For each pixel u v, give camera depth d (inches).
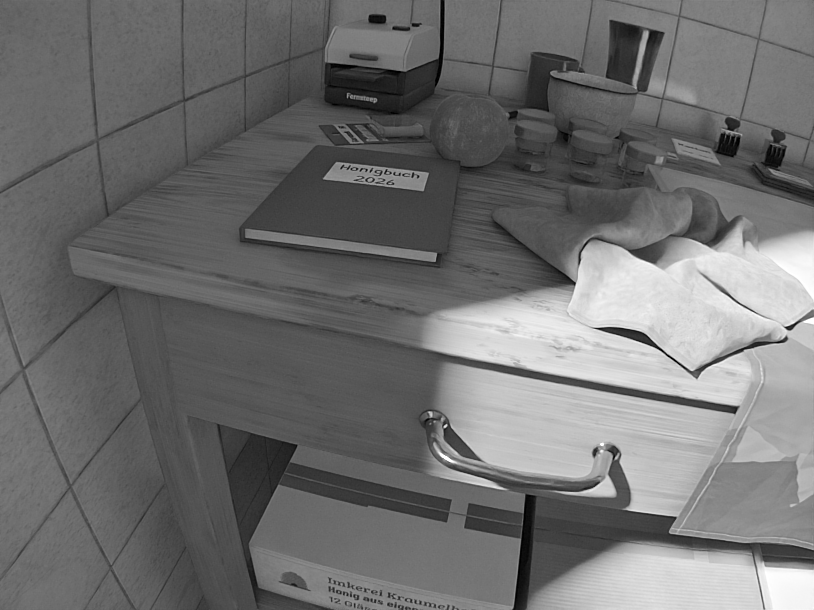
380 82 29.63
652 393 14.46
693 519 15.91
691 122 35.99
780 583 28.26
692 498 15.44
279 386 16.97
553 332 13.99
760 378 13.07
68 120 16.21
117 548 22.95
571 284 16.15
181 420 19.75
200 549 24.56
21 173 14.65
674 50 33.81
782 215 24.25
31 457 16.88
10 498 15.80
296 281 14.90
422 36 30.05
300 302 14.73
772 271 17.62
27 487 16.69
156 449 21.10
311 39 35.42
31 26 13.33
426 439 16.85
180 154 23.78
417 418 16.49
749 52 32.49
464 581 28.68
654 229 16.96
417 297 14.78
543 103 33.46
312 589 30.38
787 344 14.40
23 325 15.96
